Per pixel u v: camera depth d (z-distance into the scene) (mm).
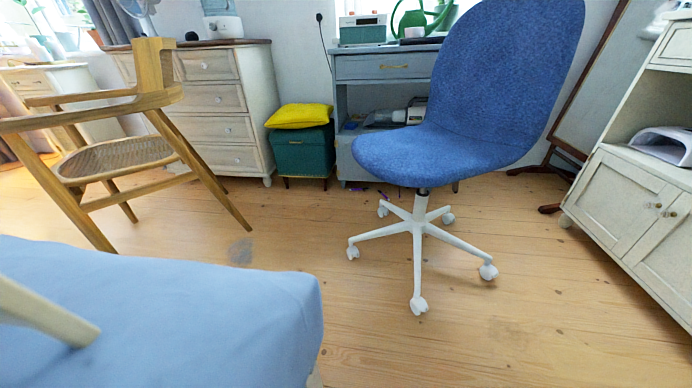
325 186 1489
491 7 718
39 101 921
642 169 782
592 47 1218
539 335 737
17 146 629
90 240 804
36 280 302
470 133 827
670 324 748
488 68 741
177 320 243
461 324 775
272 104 1515
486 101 767
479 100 787
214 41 1099
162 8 1447
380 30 1196
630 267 800
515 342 723
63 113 646
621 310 791
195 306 259
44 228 1306
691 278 649
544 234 1106
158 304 260
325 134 1308
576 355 687
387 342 738
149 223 1305
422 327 772
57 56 1559
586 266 945
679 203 679
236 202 1446
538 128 651
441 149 752
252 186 1605
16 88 1588
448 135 875
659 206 725
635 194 804
